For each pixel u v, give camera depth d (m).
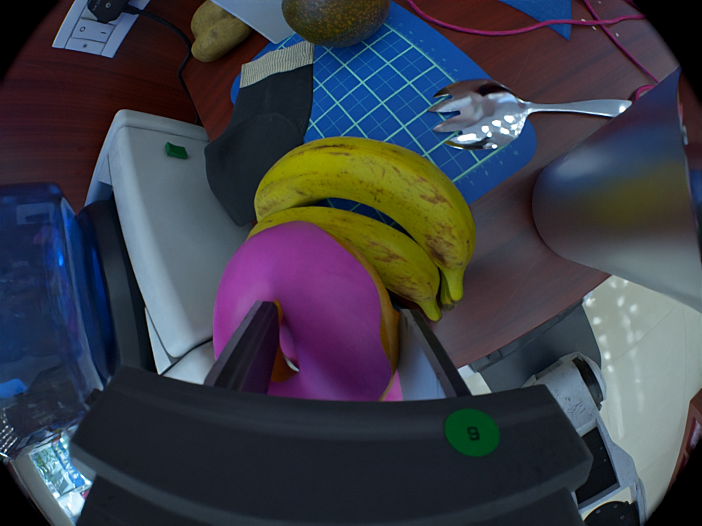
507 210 0.150
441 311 0.177
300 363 0.094
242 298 0.115
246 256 0.112
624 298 0.698
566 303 0.140
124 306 0.181
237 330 0.079
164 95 0.274
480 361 0.775
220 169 0.204
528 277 0.150
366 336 0.086
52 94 0.125
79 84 0.151
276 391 0.103
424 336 0.085
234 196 0.213
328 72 0.178
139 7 0.112
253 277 0.111
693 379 0.416
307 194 0.143
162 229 0.183
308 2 0.100
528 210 0.144
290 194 0.146
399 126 0.166
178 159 0.234
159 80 0.245
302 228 0.104
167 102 0.289
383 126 0.170
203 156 0.273
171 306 0.164
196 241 0.209
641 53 0.060
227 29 0.170
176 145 0.240
